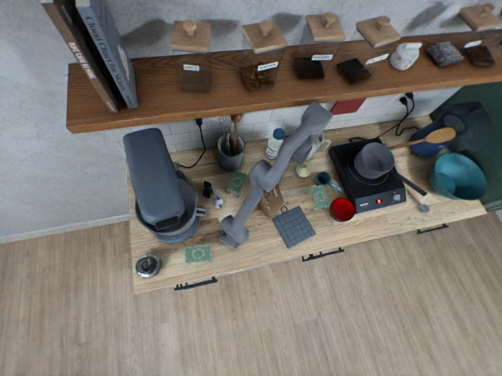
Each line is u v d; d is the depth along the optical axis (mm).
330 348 1719
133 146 749
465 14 675
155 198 696
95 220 1787
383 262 1979
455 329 1837
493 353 1799
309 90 700
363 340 1756
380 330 1790
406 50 722
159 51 688
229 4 613
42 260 1768
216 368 1618
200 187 1107
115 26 552
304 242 1055
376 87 727
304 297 1829
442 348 1781
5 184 1125
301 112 1093
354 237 1083
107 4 517
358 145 1199
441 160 1200
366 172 1091
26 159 994
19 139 883
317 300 1829
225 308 1755
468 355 1779
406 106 1141
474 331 1844
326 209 1121
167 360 1611
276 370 1643
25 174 1087
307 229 1068
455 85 791
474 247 2097
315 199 1066
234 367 1629
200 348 1652
